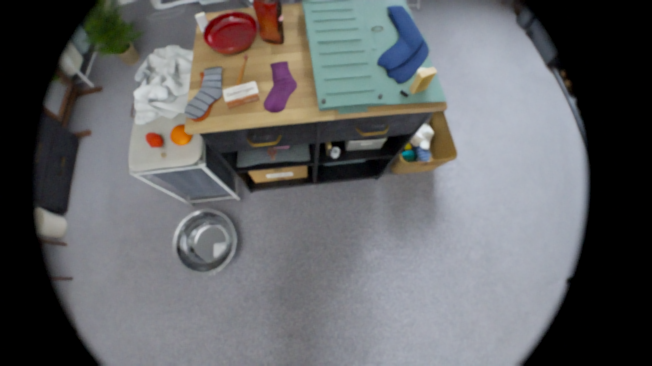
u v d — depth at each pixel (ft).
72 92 5.754
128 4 7.526
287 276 4.814
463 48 6.783
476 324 4.496
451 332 4.463
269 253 4.950
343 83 2.709
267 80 2.841
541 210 5.238
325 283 4.777
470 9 7.423
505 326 4.455
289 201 5.292
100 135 5.804
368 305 4.649
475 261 4.897
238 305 4.633
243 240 5.028
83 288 4.622
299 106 2.729
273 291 4.724
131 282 4.716
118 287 4.672
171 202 5.267
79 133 5.685
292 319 4.565
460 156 5.655
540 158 5.671
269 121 2.667
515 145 5.774
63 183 4.973
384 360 4.325
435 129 5.433
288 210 5.230
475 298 4.660
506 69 6.584
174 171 3.577
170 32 6.927
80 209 5.184
